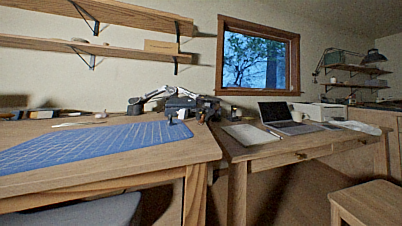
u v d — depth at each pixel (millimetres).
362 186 554
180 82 989
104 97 817
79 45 637
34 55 718
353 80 1844
